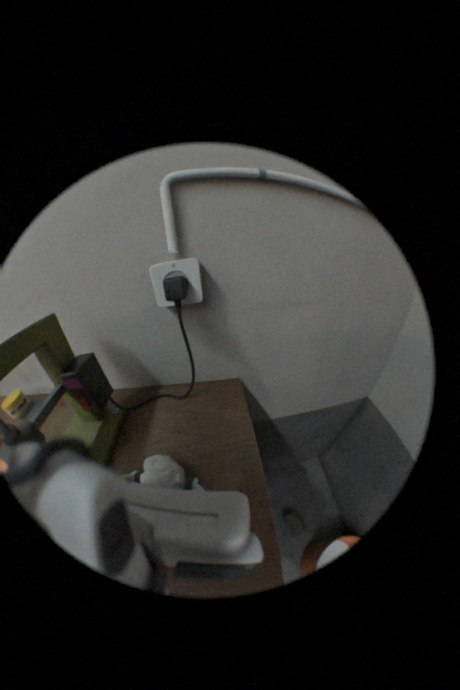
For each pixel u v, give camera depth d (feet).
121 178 0.402
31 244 0.491
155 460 0.607
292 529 1.637
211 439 0.815
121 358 1.091
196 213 0.578
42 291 0.709
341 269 0.709
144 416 0.983
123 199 0.485
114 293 0.810
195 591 0.240
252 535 0.265
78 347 1.009
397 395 1.047
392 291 0.722
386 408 1.202
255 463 0.673
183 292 0.651
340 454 2.010
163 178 0.440
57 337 0.599
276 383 1.286
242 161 0.381
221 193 0.509
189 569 0.167
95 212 0.498
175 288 0.637
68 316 0.854
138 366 1.140
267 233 0.637
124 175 0.394
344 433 1.980
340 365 1.193
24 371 1.114
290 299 0.866
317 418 1.694
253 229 0.628
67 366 0.650
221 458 0.720
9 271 0.536
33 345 0.455
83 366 0.652
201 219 0.600
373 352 1.105
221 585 0.257
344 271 0.713
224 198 0.527
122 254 0.679
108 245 0.634
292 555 1.335
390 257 0.562
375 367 1.228
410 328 0.814
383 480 1.023
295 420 1.664
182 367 1.159
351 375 1.278
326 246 0.637
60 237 0.533
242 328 0.989
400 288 0.686
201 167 0.411
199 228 0.630
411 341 0.826
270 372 1.212
